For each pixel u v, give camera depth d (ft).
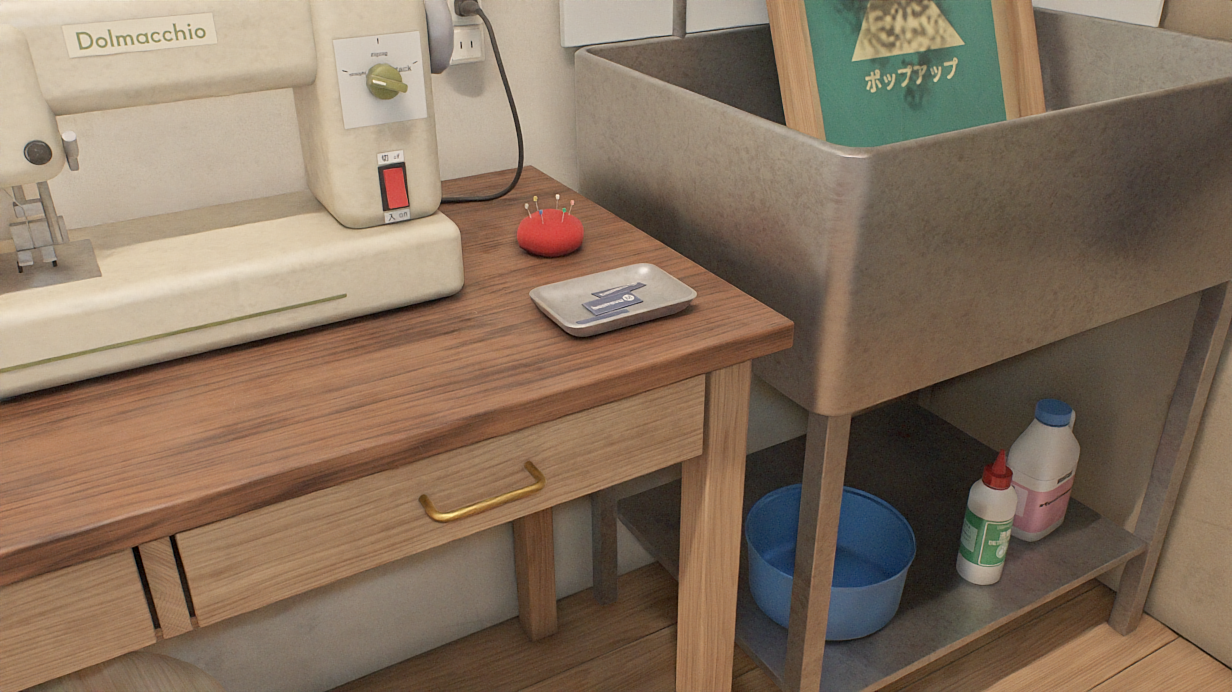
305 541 2.465
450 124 3.968
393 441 2.366
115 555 2.230
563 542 5.182
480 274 3.197
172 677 2.934
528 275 3.188
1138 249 3.646
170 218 2.949
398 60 2.703
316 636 4.626
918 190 2.935
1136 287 3.741
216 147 3.560
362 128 2.731
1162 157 3.493
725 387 2.996
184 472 2.242
